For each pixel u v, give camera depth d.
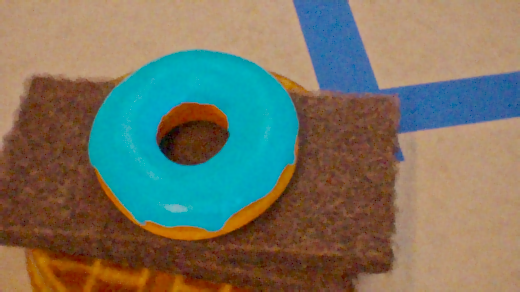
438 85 0.595
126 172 0.433
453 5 0.636
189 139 0.487
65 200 0.467
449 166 0.558
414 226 0.535
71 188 0.469
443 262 0.521
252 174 0.431
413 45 0.615
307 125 0.490
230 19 0.634
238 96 0.457
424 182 0.552
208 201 0.425
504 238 0.528
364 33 0.623
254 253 0.451
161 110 0.460
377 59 0.609
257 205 0.438
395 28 0.625
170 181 0.431
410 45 0.616
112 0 0.648
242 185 0.429
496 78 0.597
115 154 0.438
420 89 0.593
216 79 0.463
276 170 0.437
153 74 0.464
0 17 0.641
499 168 0.556
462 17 0.629
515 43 0.614
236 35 0.625
